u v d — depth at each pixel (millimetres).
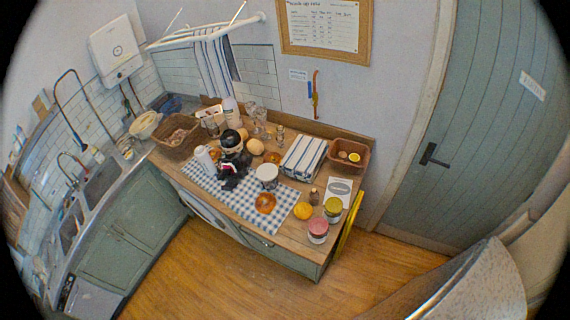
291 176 959
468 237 994
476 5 292
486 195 728
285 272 1443
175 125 1266
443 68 537
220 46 715
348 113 941
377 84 758
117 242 1059
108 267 967
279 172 984
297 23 720
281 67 945
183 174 1032
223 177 958
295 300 1277
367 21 582
